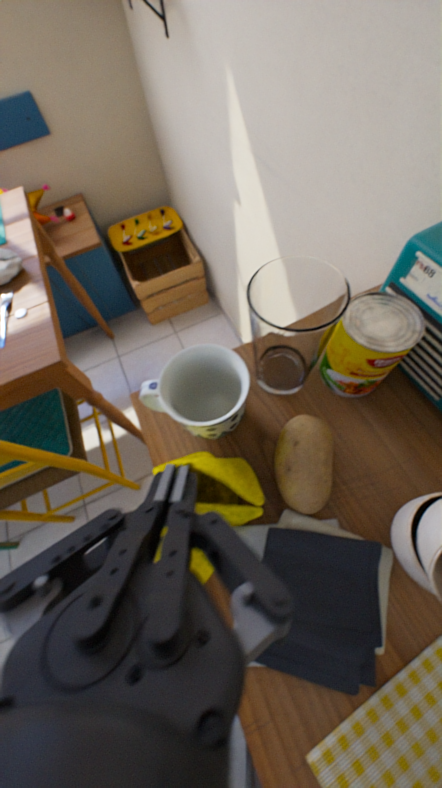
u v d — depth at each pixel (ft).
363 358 0.899
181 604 0.327
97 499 3.988
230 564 0.407
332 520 0.941
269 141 1.870
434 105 0.966
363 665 0.787
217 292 4.953
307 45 1.316
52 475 2.673
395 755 0.710
